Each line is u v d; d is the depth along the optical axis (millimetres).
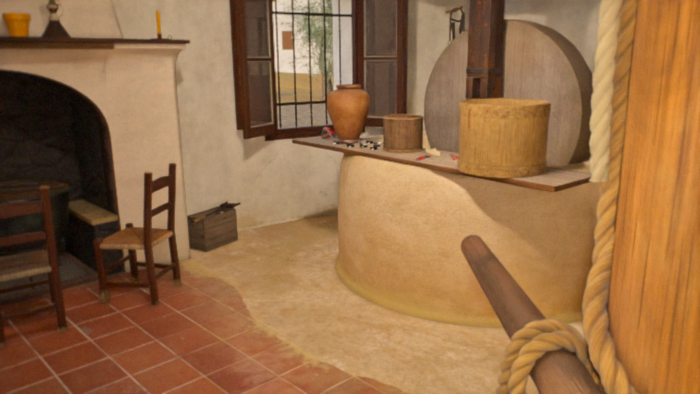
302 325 3199
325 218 5348
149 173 3296
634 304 713
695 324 678
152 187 3370
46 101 4135
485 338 3036
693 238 658
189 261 4234
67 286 3764
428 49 5699
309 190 5338
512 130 2696
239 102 4646
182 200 4162
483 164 2777
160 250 4135
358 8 5171
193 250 4476
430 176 3140
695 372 693
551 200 3044
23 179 4113
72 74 3570
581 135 3586
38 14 3441
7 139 4002
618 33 791
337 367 2766
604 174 812
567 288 3174
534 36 3660
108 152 3881
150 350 2943
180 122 4457
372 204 3393
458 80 4135
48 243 3021
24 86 4022
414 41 5617
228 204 4792
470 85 3816
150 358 2863
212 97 4604
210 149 4668
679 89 635
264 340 3037
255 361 2831
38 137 4137
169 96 3970
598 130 795
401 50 5069
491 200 3036
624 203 717
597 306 769
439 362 2797
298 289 3702
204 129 4603
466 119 2819
